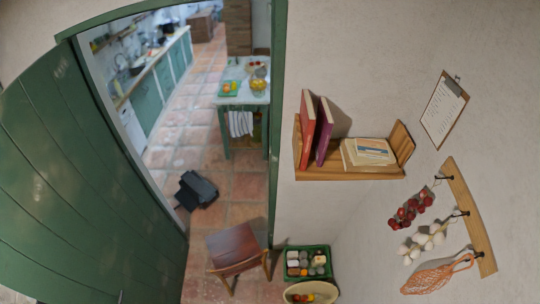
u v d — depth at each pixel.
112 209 0.925
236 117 2.155
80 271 0.626
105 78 2.447
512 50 0.265
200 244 2.059
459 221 0.512
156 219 1.397
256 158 2.796
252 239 1.661
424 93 0.704
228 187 2.511
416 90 0.727
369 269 1.135
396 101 0.776
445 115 0.585
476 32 0.376
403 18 0.525
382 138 0.881
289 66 0.693
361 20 0.554
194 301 1.682
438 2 0.452
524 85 0.254
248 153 2.850
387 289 0.894
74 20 0.474
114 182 0.948
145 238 1.227
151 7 0.514
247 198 2.421
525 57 0.229
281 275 1.878
